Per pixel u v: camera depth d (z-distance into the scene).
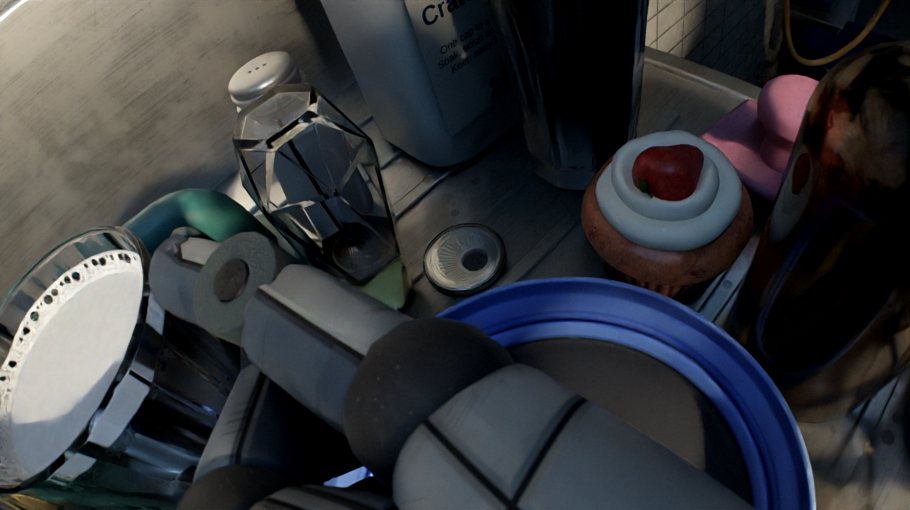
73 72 0.250
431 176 0.314
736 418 0.173
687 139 0.195
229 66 0.324
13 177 0.249
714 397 0.183
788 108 0.198
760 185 0.227
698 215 0.174
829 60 1.062
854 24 1.199
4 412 0.114
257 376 0.076
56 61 0.239
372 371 0.053
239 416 0.064
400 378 0.051
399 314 0.063
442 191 0.308
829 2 1.034
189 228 0.085
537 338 0.223
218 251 0.073
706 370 0.190
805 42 1.187
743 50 1.097
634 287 0.195
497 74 0.282
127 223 0.200
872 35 1.162
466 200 0.298
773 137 0.214
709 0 0.834
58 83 0.246
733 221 0.181
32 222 0.271
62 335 0.129
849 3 1.067
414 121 0.282
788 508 0.142
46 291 0.135
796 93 0.200
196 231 0.086
